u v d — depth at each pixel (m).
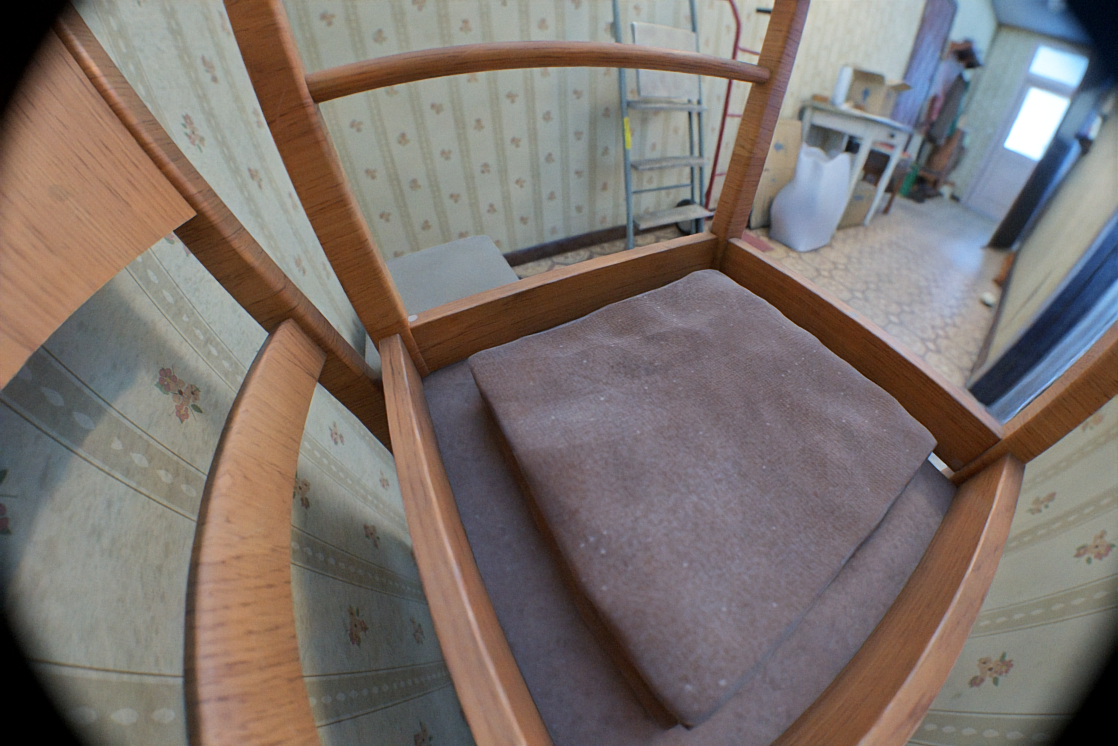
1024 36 1.497
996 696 0.102
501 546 0.186
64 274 0.055
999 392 0.730
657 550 0.137
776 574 0.129
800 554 0.134
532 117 1.039
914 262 1.553
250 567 0.097
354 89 0.139
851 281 1.344
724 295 0.281
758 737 0.106
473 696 0.095
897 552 0.158
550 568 0.177
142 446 0.121
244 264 0.152
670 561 0.135
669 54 0.192
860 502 0.146
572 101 1.056
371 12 0.612
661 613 0.115
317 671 0.175
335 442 0.407
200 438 0.172
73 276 0.059
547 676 0.136
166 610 0.095
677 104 1.047
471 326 0.279
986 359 0.856
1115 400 0.162
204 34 0.217
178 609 0.102
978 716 0.101
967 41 1.489
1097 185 0.511
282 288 0.177
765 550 0.139
